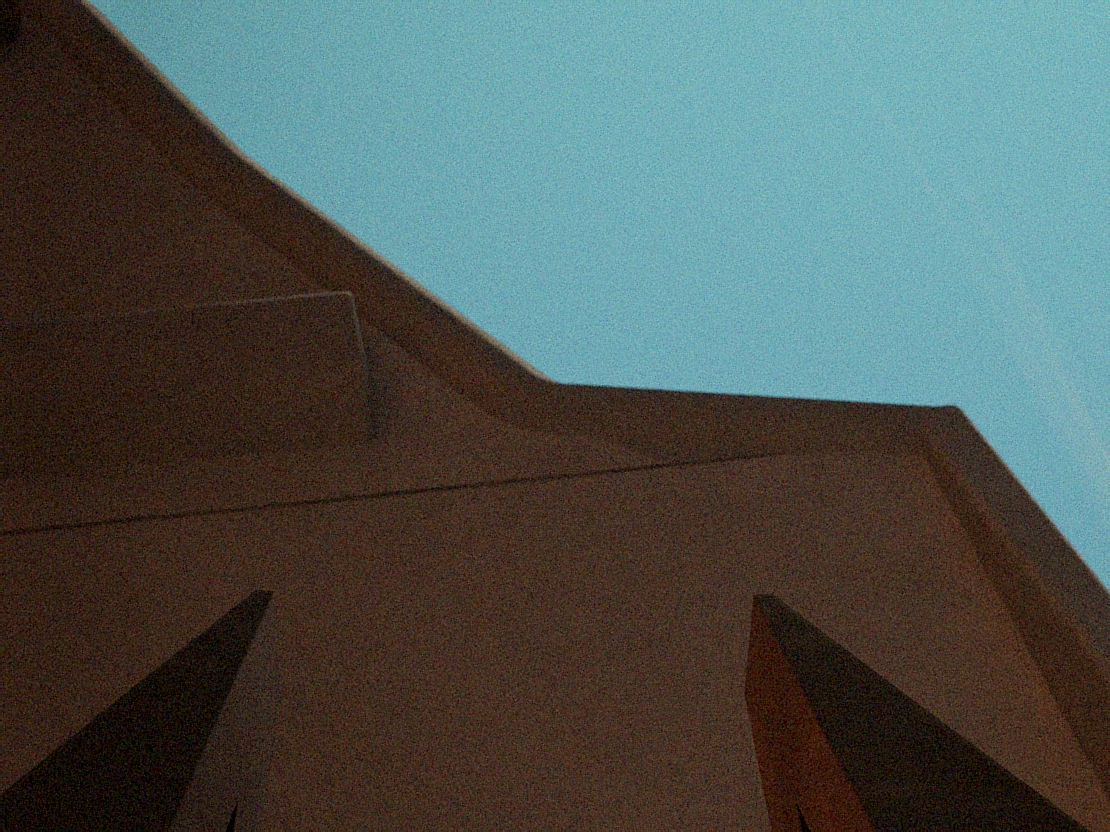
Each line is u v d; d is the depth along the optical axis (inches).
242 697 5.67
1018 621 53.31
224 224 64.39
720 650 51.41
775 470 57.60
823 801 5.62
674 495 56.16
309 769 46.21
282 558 51.98
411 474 55.45
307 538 52.75
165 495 53.32
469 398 58.50
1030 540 53.66
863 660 51.76
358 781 46.15
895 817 5.18
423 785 46.36
